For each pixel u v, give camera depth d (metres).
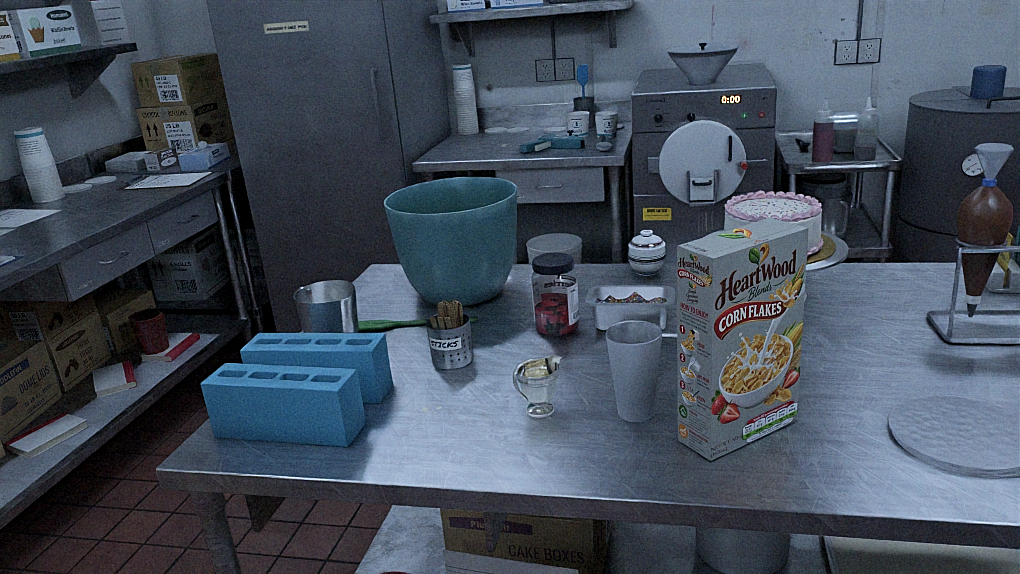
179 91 3.670
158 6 3.979
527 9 3.341
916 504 1.043
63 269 2.565
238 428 1.330
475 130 3.722
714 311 1.080
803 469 1.133
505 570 1.460
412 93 3.355
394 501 1.196
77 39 3.206
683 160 2.980
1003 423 1.176
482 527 1.825
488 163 3.177
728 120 2.929
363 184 3.288
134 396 2.969
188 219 3.192
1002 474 1.079
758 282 1.109
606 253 3.970
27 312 2.930
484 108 3.786
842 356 1.431
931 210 3.059
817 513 1.048
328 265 3.473
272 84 3.205
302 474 1.227
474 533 1.837
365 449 1.278
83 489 2.855
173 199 3.046
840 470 1.124
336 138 3.235
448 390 1.437
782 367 1.191
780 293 1.139
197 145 3.745
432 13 3.601
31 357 2.868
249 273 3.628
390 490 1.189
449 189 1.923
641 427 1.270
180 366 3.181
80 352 3.136
